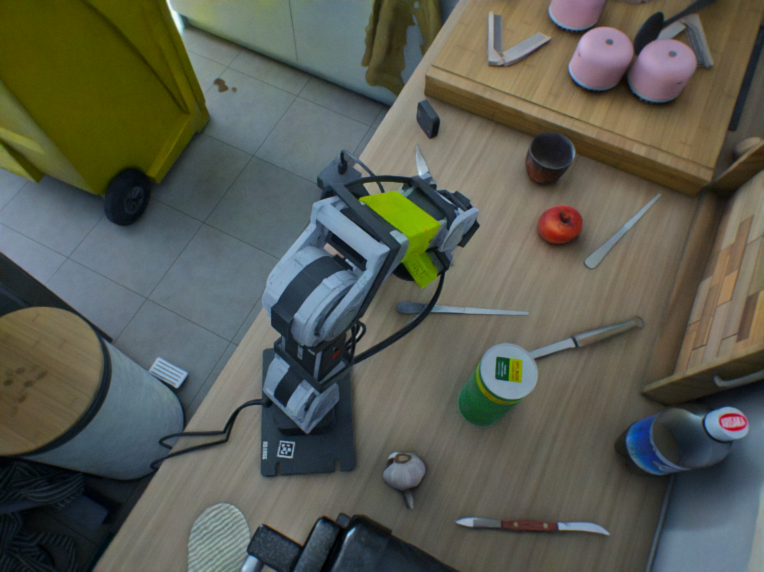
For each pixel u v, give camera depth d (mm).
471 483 765
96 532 1568
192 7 2212
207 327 1823
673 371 821
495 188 967
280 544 464
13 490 1347
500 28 1056
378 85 1946
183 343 1800
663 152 940
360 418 800
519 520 735
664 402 801
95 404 1138
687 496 719
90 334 1169
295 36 2068
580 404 811
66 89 1515
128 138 1822
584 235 929
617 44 939
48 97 1471
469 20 1064
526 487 763
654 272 902
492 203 954
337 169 710
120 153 1813
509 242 923
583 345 835
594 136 951
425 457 778
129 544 731
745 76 1072
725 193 940
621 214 947
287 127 2171
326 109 2210
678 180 943
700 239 912
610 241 921
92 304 1854
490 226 935
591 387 822
